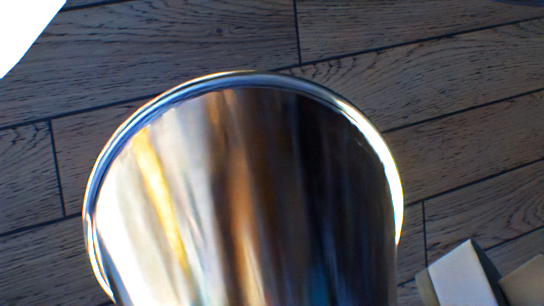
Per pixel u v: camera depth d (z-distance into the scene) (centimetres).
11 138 117.9
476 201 168.4
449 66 159.7
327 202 11.6
